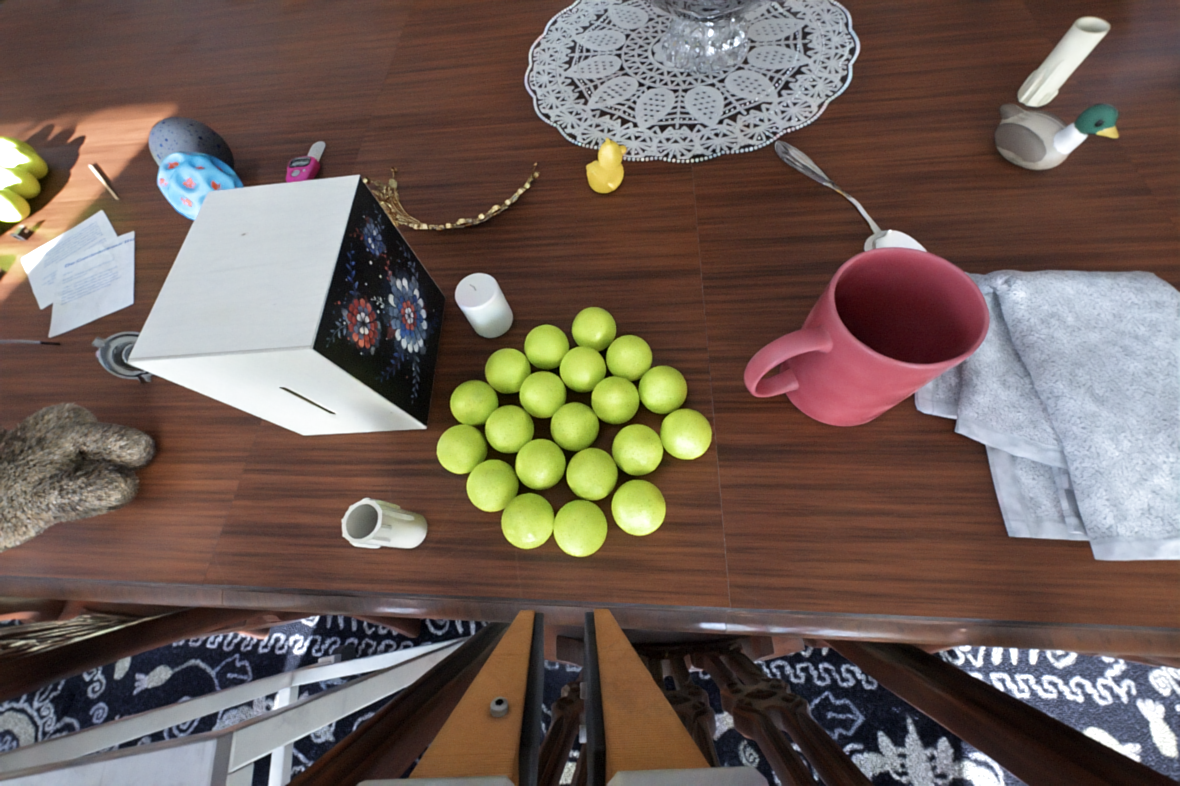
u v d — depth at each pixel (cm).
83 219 49.8
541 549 29.5
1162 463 24.9
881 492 28.7
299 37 61.3
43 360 41.6
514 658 7.6
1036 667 84.1
